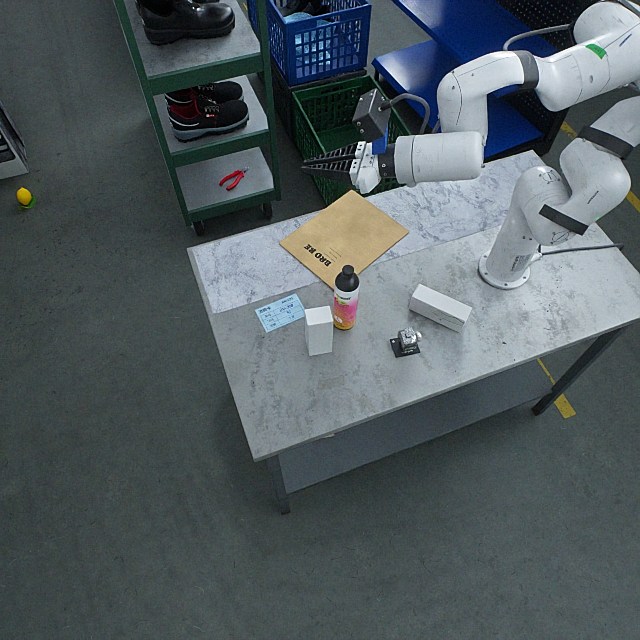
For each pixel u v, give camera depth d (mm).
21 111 2832
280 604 1614
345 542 1705
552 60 810
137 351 2071
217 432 1899
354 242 1384
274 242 1391
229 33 1809
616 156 978
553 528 1726
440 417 1724
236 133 1989
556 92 808
